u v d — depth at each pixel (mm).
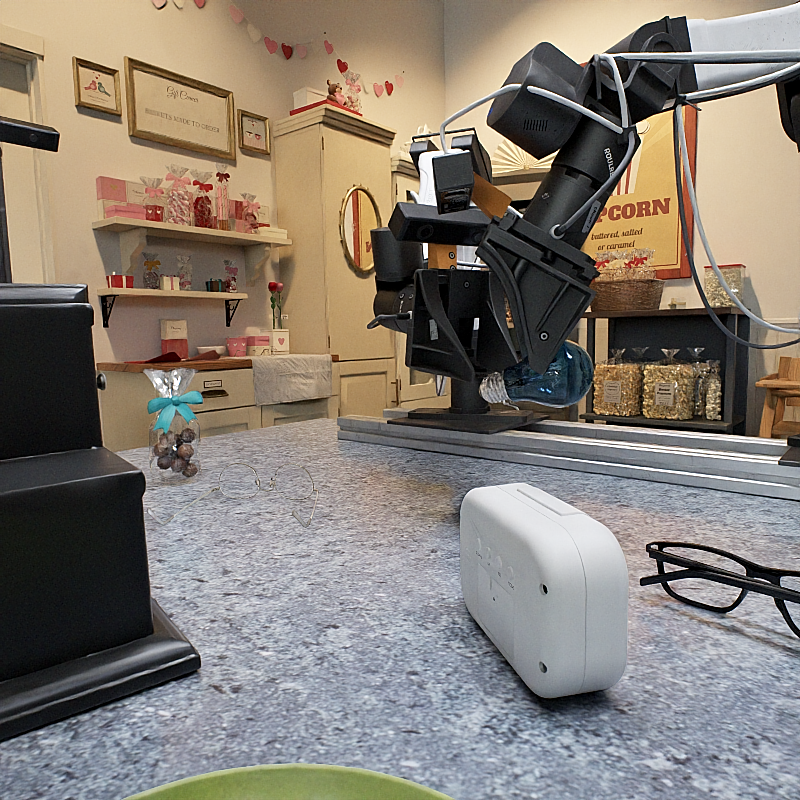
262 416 2503
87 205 2362
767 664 348
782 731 290
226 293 2717
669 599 433
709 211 3145
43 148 876
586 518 328
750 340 3084
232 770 228
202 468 887
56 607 321
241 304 2929
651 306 3020
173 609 432
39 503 313
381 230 679
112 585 337
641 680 334
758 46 532
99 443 415
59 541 319
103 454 391
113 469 345
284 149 2963
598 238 3506
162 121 2568
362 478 808
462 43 3955
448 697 322
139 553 344
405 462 902
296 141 2905
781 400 2896
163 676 336
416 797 218
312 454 975
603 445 798
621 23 3328
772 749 278
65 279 2315
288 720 305
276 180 3021
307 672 348
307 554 534
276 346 2917
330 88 3063
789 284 2956
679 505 659
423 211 614
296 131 2898
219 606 435
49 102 2240
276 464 905
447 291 642
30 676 313
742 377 3089
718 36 514
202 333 2776
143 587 347
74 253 2335
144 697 327
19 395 386
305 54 3134
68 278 2323
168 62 2582
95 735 297
